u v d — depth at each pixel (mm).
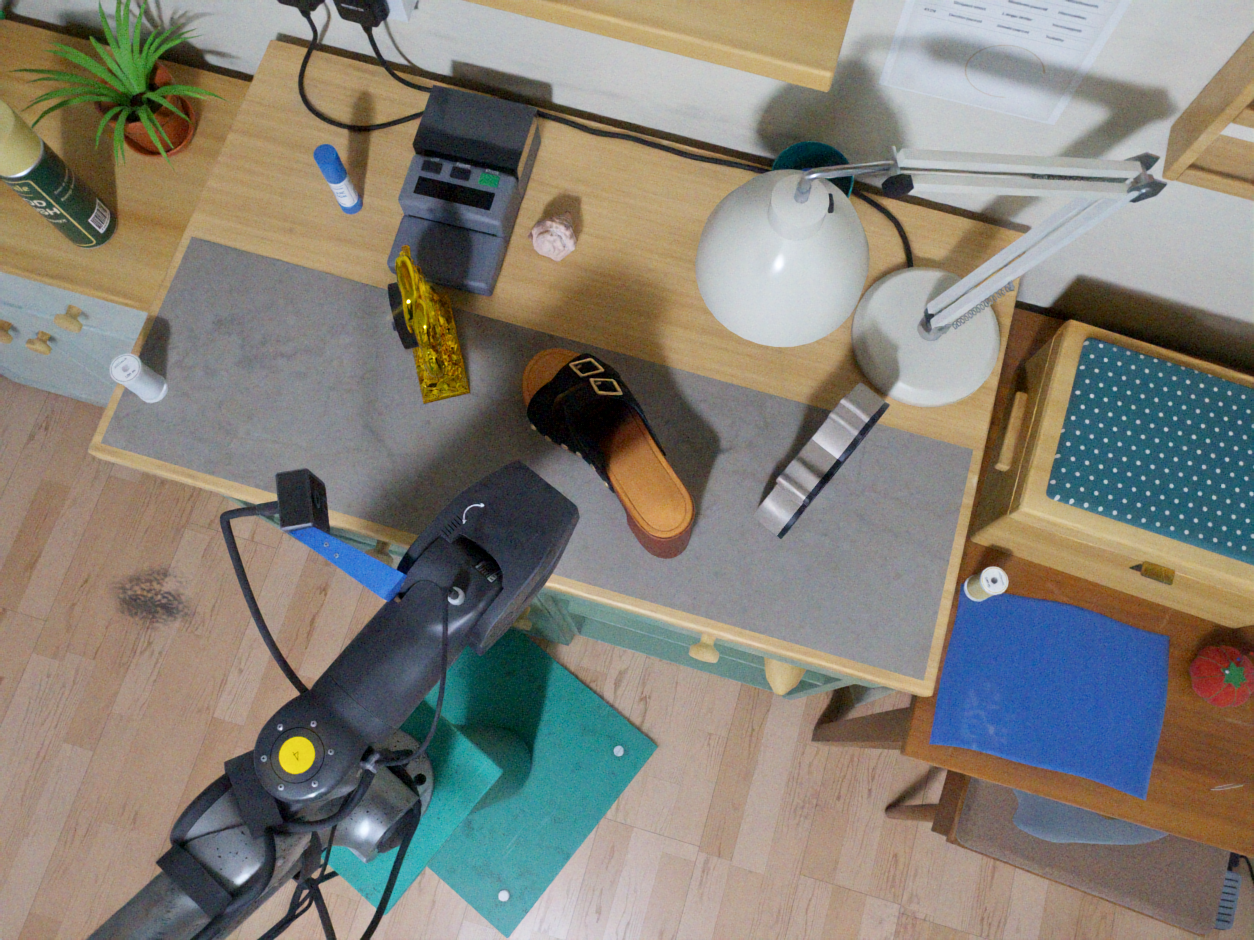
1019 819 1340
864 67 927
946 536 981
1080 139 936
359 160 1081
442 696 626
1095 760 1085
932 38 867
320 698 676
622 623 1442
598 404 973
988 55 868
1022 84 889
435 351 931
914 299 1018
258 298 1038
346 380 1017
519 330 1032
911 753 1086
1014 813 1348
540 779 1774
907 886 1746
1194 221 1001
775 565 973
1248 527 972
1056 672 1108
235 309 1035
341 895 1735
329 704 673
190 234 1058
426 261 1019
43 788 1775
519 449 1000
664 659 1766
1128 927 1732
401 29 1071
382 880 947
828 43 656
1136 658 1112
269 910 1728
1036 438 1015
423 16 1039
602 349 1027
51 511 1900
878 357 1003
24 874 1739
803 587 968
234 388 1014
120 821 1762
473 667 1821
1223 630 1122
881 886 1745
